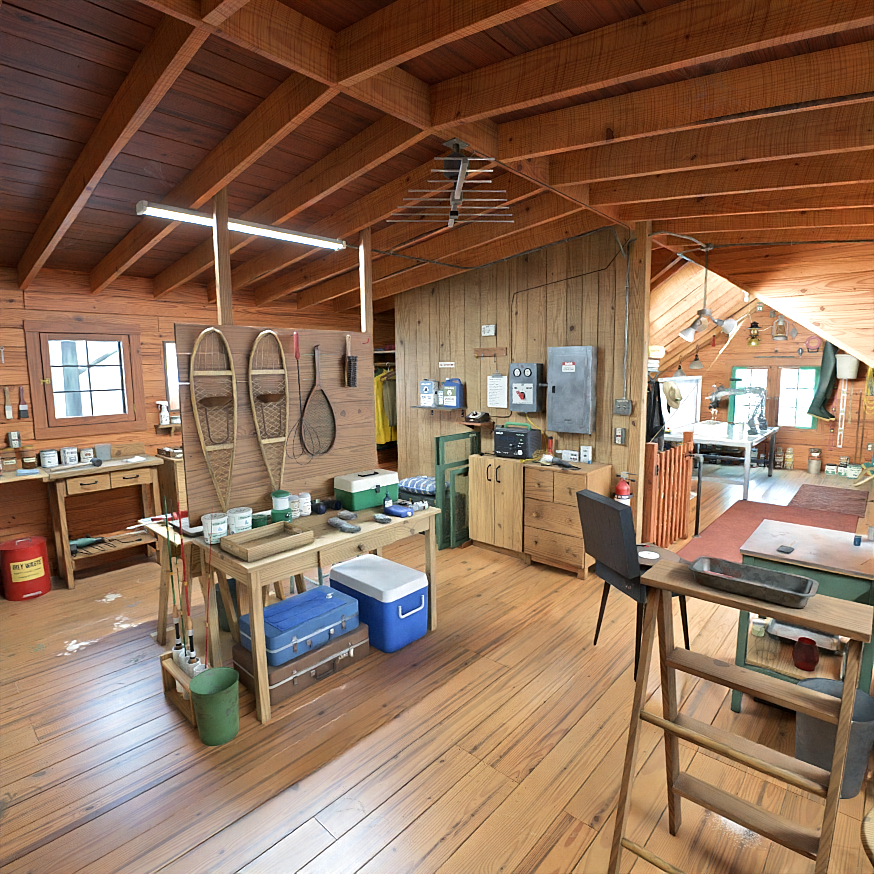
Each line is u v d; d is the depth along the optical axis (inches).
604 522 99.08
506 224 137.52
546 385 164.53
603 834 65.89
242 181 106.55
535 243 152.79
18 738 83.21
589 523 104.88
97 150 81.70
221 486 102.26
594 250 151.49
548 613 128.27
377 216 117.91
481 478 170.07
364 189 116.77
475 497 172.65
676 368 342.28
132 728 86.62
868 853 37.26
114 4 57.64
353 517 110.30
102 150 79.94
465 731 86.30
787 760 52.01
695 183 105.23
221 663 101.75
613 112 79.21
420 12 56.56
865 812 67.03
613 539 97.45
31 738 83.34
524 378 167.60
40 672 102.67
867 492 240.74
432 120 80.52
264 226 113.76
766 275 158.66
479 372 185.29
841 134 74.28
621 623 122.44
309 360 115.31
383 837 66.05
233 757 80.31
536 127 88.47
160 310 170.04
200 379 97.54
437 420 201.71
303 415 114.16
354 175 95.39
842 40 58.37
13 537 144.40
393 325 248.51
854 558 80.12
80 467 145.32
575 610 129.59
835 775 38.64
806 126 77.09
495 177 116.76
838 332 147.69
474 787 74.29
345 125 89.54
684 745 81.70
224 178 91.14
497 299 176.76
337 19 63.47
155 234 114.90
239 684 99.73
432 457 205.62
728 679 50.29
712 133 86.11
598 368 154.58
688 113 72.00
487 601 135.44
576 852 63.41
